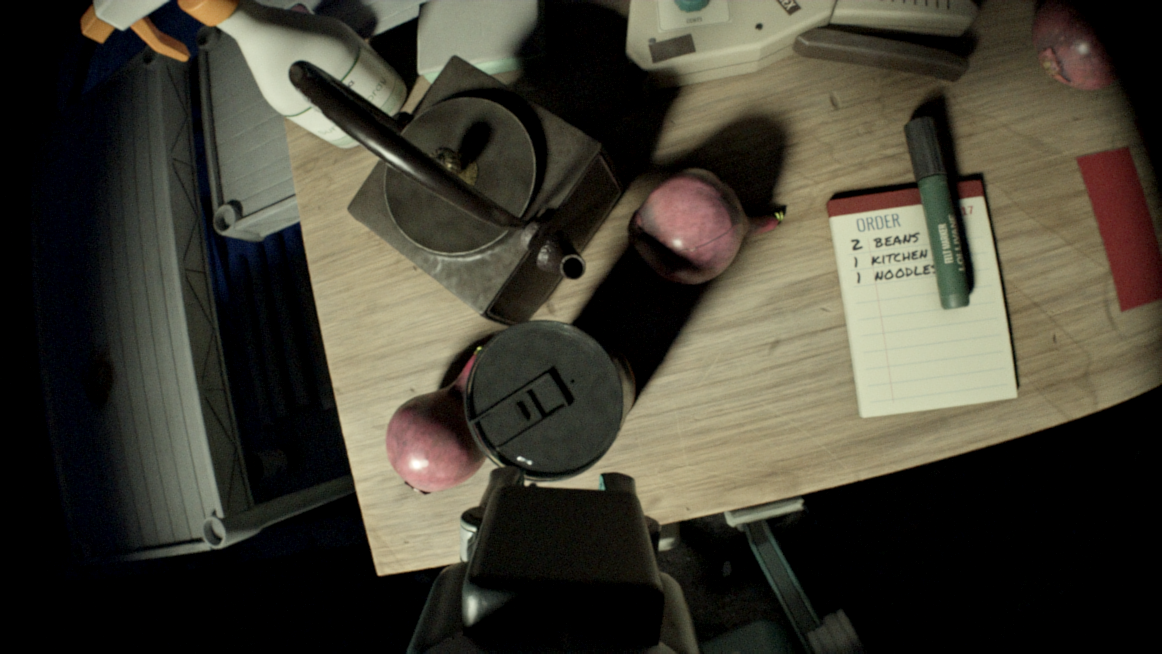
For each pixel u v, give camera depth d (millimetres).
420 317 417
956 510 965
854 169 352
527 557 84
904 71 336
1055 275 320
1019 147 328
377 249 428
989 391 321
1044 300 321
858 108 353
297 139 452
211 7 264
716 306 369
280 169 782
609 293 385
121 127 788
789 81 364
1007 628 926
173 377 731
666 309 376
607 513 100
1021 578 927
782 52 353
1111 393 307
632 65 354
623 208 386
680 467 369
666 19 347
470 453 346
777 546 760
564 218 314
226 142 811
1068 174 319
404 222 305
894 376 335
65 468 786
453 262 305
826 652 646
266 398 1182
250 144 799
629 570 83
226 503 699
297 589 1271
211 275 1253
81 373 781
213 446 706
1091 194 314
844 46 330
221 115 817
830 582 1011
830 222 353
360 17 766
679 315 374
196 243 773
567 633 75
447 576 111
